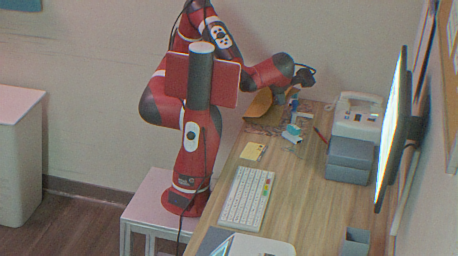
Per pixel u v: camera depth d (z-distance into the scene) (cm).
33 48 332.1
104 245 338.6
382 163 189.9
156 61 310.5
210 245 213.1
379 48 267.4
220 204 230.9
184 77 233.0
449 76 149.3
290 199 232.0
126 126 336.4
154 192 264.0
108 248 336.7
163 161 339.3
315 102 288.9
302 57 282.6
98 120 340.8
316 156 253.8
